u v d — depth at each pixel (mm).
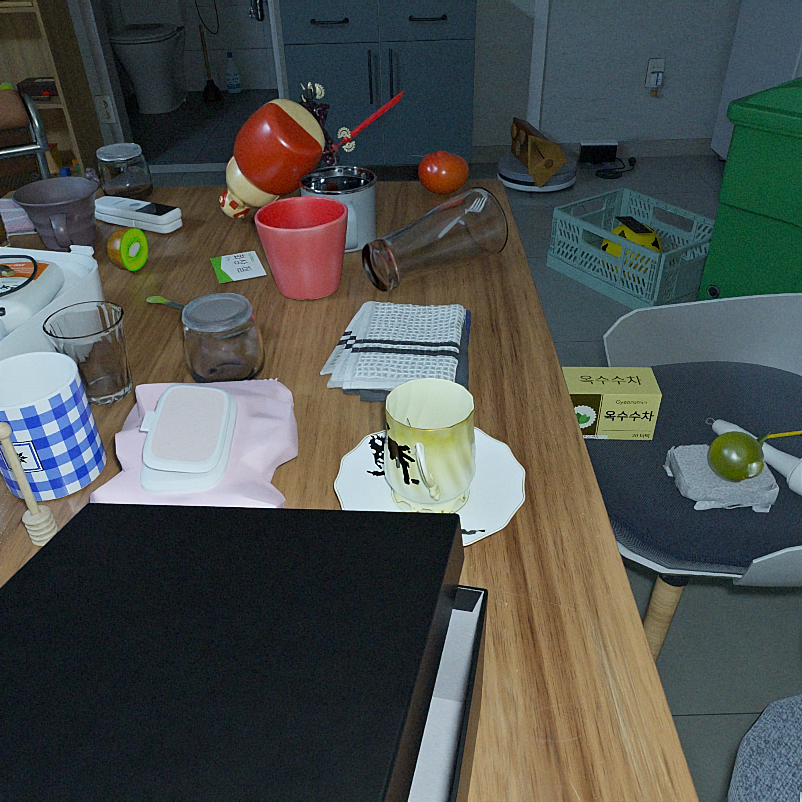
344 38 2894
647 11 3228
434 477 545
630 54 3327
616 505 930
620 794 405
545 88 3402
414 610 333
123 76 4802
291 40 2894
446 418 592
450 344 750
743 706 1240
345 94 3014
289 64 2944
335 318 849
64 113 3116
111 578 383
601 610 505
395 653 311
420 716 304
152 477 539
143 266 977
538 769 418
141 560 394
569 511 584
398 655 310
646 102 3449
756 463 863
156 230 1060
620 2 3206
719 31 3281
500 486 592
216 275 949
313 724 284
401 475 553
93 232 1005
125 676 319
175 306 862
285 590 357
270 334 823
